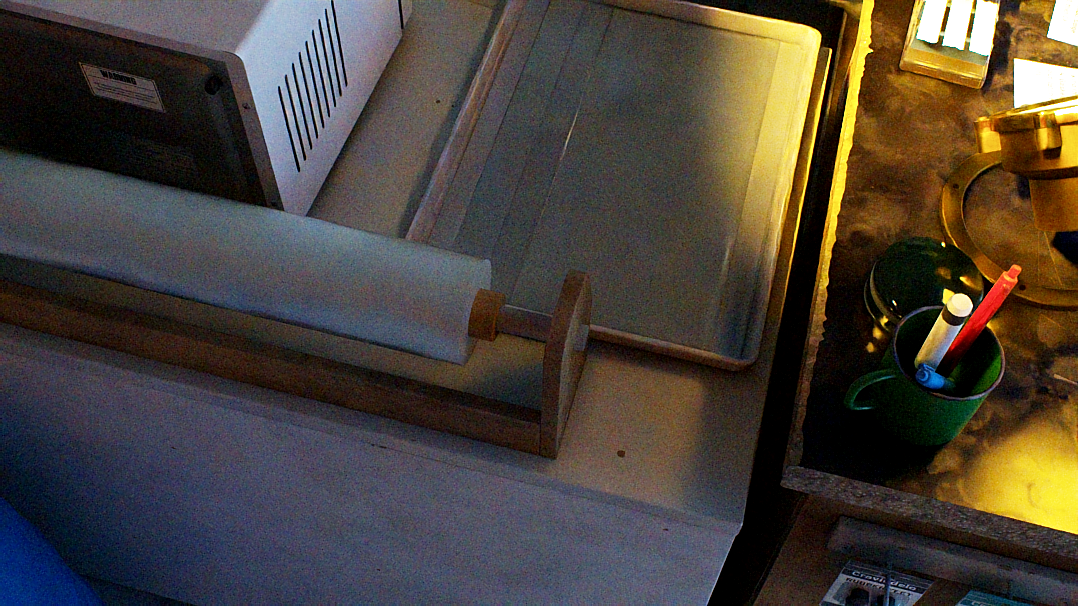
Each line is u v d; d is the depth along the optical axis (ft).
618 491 3.297
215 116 3.231
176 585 5.308
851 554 3.241
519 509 3.565
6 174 3.134
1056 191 2.939
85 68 3.210
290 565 4.623
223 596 5.260
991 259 3.216
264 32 3.105
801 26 4.260
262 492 4.014
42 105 3.422
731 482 3.327
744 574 4.390
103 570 5.415
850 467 2.840
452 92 4.138
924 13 3.574
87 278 3.630
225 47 3.020
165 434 3.795
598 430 3.403
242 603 5.277
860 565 3.107
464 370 3.499
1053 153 2.855
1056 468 2.861
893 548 3.144
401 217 3.815
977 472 2.846
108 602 5.844
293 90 3.390
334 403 3.403
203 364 3.409
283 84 3.310
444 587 4.365
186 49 3.046
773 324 3.637
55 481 4.494
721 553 3.454
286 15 3.212
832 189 3.442
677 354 3.514
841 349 3.031
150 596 5.870
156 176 3.567
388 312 3.005
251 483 3.968
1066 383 3.000
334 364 3.265
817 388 2.961
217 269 3.053
